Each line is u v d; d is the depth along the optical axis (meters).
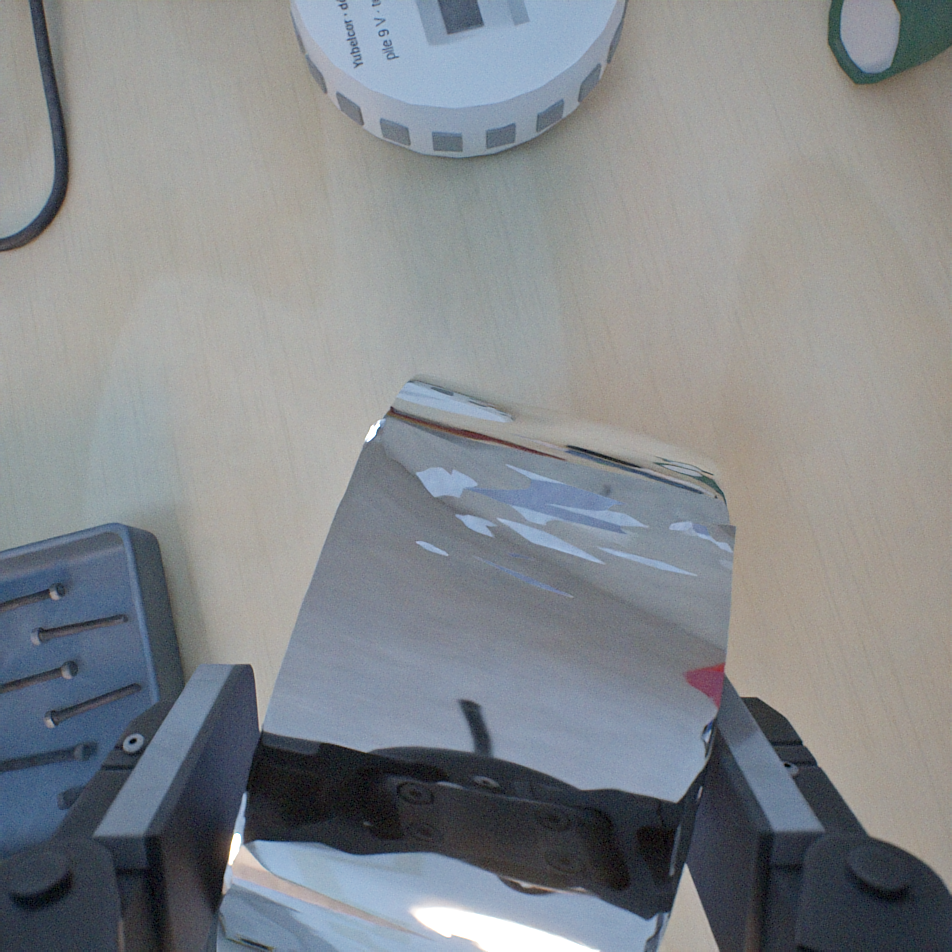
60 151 0.265
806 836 0.079
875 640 0.232
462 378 0.251
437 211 0.261
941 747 0.226
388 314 0.255
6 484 0.249
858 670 0.231
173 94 0.272
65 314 0.259
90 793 0.091
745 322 0.251
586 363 0.250
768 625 0.234
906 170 0.258
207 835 0.094
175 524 0.245
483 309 0.254
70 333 0.258
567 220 0.259
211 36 0.276
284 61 0.273
